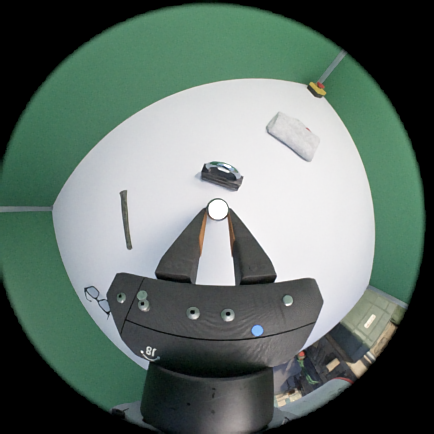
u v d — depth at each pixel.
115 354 0.273
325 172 0.255
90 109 0.138
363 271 0.259
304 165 0.259
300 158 0.258
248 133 0.261
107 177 0.279
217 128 0.263
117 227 0.284
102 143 0.275
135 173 0.276
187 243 0.091
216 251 0.277
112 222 0.284
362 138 0.166
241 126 0.261
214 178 0.235
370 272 0.255
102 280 0.297
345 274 0.265
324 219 0.263
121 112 0.229
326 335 0.735
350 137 0.232
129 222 0.282
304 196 0.263
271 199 0.267
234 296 0.050
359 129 0.155
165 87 0.219
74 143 0.192
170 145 0.269
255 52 0.114
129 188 0.278
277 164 0.262
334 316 0.275
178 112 0.264
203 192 0.272
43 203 0.223
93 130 0.214
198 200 0.273
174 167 0.272
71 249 0.301
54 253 0.271
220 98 0.257
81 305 0.306
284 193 0.265
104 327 0.318
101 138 0.270
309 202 0.263
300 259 0.271
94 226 0.288
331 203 0.259
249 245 0.087
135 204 0.279
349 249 0.261
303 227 0.267
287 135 0.231
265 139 0.260
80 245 0.296
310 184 0.261
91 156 0.279
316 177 0.258
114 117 0.229
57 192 0.279
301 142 0.224
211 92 0.256
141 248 0.284
